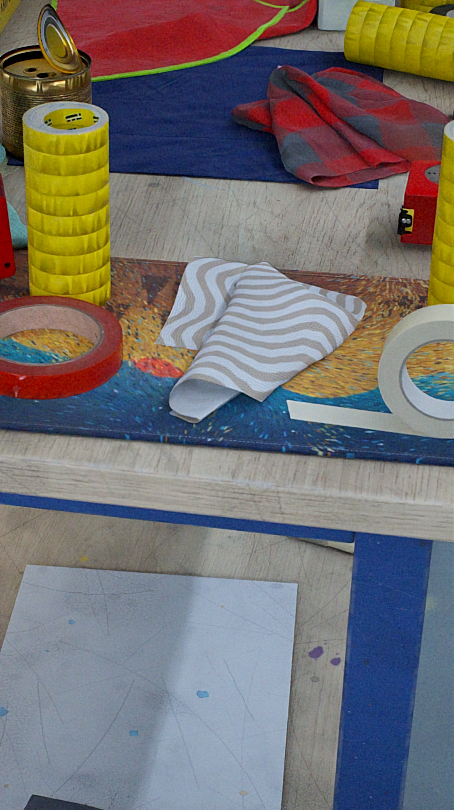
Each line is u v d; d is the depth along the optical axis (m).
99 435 1.050
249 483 1.017
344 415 1.073
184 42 1.602
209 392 1.087
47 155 1.114
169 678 1.702
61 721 1.645
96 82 1.547
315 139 1.408
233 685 1.696
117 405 1.078
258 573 1.867
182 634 1.761
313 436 1.053
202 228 1.303
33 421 1.059
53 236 1.145
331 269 1.251
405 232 1.269
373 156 1.399
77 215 1.137
